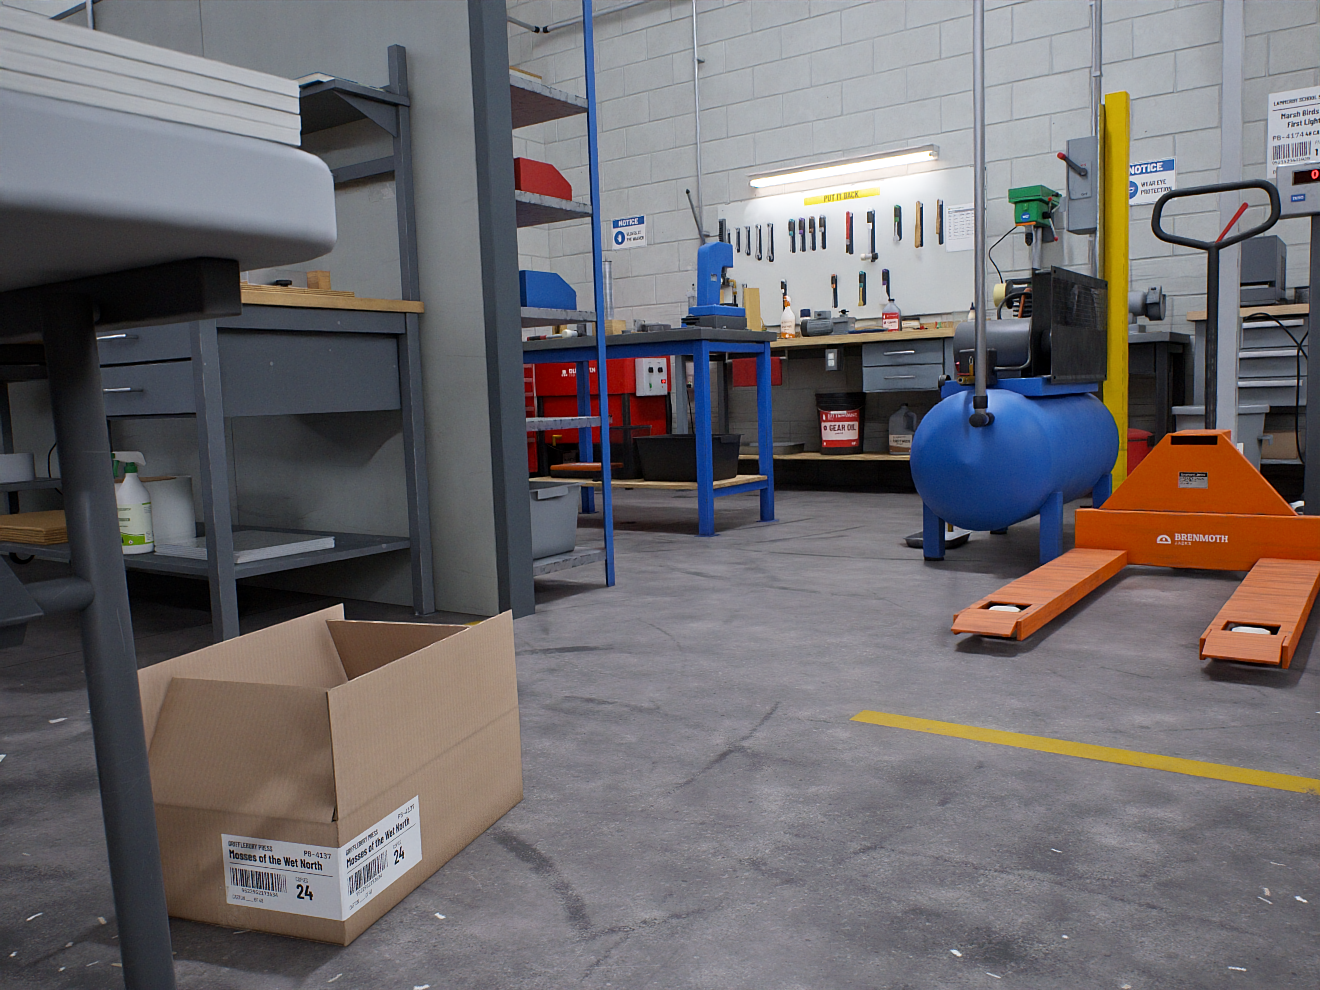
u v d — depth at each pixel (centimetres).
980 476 337.2
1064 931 119.5
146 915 57.3
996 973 111.5
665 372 696.4
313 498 342.3
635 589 336.6
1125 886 129.5
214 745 129.3
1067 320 361.2
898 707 204.3
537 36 764.2
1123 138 423.1
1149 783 161.9
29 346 377.8
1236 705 198.2
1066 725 190.2
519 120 338.6
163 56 43.4
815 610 295.5
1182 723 189.1
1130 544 331.6
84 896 136.6
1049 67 568.0
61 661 266.4
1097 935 118.4
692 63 693.1
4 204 38.5
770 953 117.0
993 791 160.9
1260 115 515.0
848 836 146.7
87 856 148.9
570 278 769.4
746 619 287.0
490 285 288.7
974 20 317.8
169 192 43.2
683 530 475.1
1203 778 163.1
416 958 118.6
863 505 548.6
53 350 55.3
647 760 179.8
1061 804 155.1
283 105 48.0
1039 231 558.1
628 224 734.6
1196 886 128.9
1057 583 283.2
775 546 417.4
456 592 308.7
